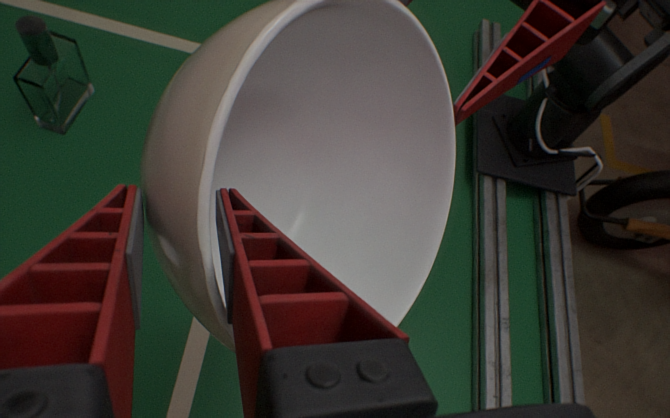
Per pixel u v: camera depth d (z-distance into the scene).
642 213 1.409
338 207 0.193
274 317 0.079
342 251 0.192
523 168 0.586
